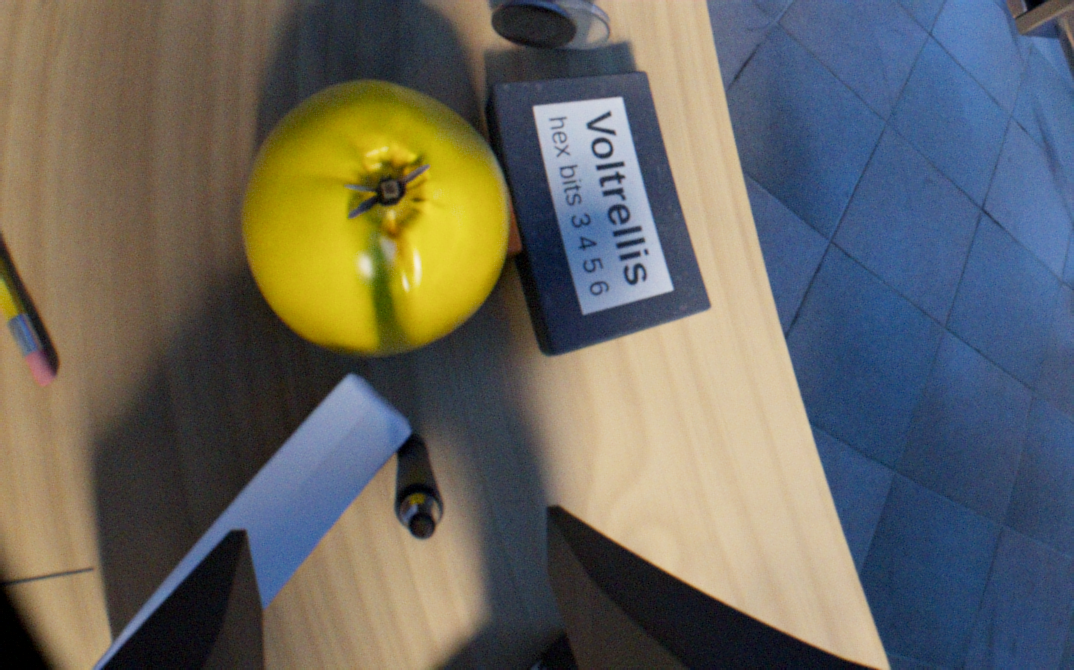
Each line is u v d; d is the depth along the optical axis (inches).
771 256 46.59
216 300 6.03
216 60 6.82
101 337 4.74
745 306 11.96
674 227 10.59
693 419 10.44
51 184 4.69
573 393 9.25
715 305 11.56
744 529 10.20
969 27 73.18
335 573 5.85
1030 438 57.30
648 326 9.68
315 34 8.05
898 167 58.33
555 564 2.19
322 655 5.24
